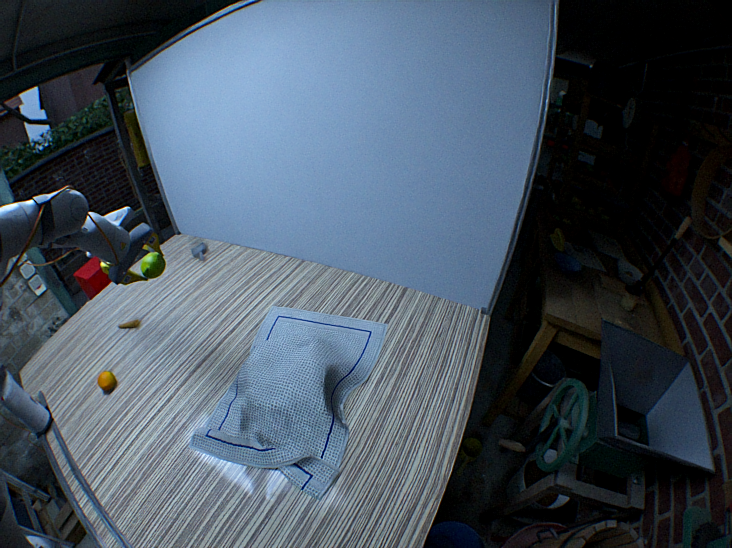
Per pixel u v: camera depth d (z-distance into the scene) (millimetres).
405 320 926
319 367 700
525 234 2469
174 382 790
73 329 1001
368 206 892
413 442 644
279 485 584
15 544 128
